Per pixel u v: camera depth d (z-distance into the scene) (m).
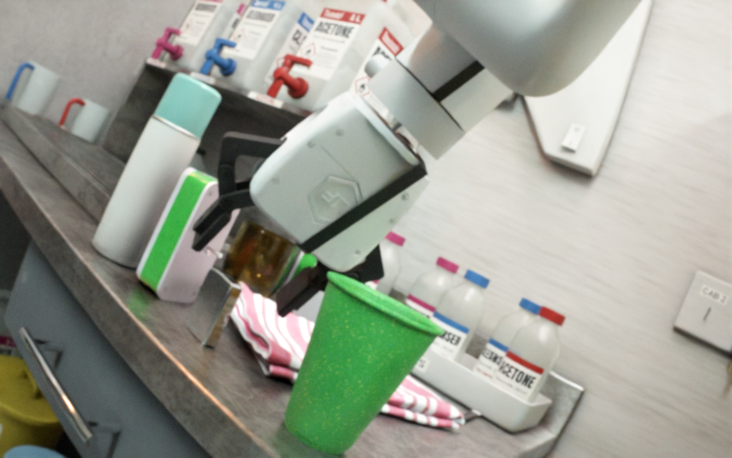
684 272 0.725
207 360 0.392
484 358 0.740
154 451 0.378
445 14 0.297
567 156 0.840
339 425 0.329
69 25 1.254
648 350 0.722
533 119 0.887
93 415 0.427
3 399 0.891
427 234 0.967
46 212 0.526
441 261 0.825
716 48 0.777
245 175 1.240
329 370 0.327
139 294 0.454
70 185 0.681
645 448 0.679
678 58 0.811
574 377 0.769
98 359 0.442
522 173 0.908
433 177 0.994
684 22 0.818
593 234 0.817
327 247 0.401
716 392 0.649
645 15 0.834
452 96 0.357
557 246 0.843
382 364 0.324
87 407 0.435
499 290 0.872
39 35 1.199
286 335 0.547
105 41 1.355
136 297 0.441
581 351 0.775
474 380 0.660
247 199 0.392
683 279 0.723
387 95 0.364
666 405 0.683
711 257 0.708
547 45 0.256
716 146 0.744
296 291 0.435
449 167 0.983
